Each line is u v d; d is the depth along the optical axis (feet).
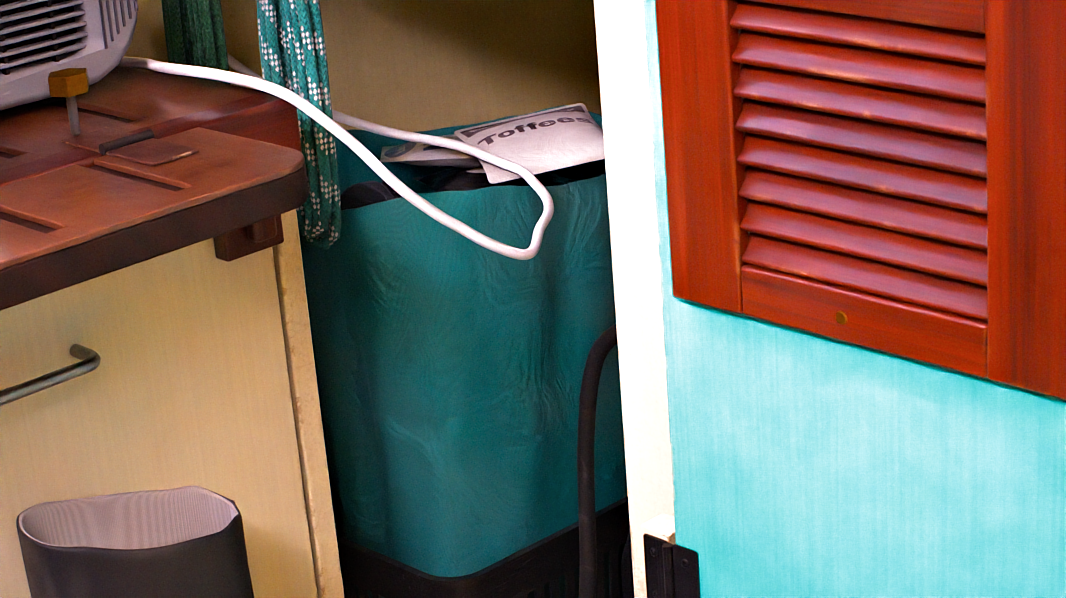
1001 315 3.152
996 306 3.153
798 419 3.572
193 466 4.243
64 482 4.028
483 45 6.012
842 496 3.552
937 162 3.162
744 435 3.678
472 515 4.993
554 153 4.847
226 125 4.063
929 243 3.255
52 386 3.851
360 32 5.687
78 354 3.954
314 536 4.514
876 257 3.306
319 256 4.891
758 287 3.502
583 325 5.048
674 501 3.862
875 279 3.337
